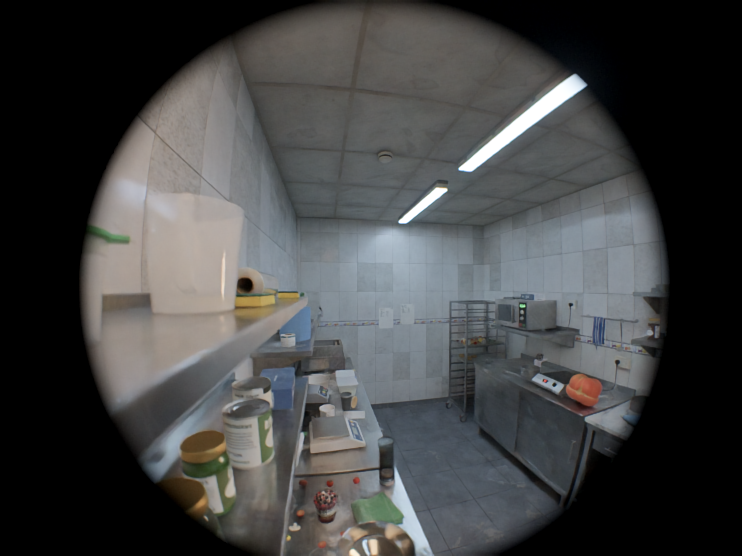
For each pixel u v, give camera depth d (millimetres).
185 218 651
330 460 1250
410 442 2799
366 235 3580
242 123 1065
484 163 1875
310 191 2482
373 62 969
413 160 1866
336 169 2012
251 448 485
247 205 1223
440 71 1009
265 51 869
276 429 646
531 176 2052
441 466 2361
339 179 2202
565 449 1714
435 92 1148
